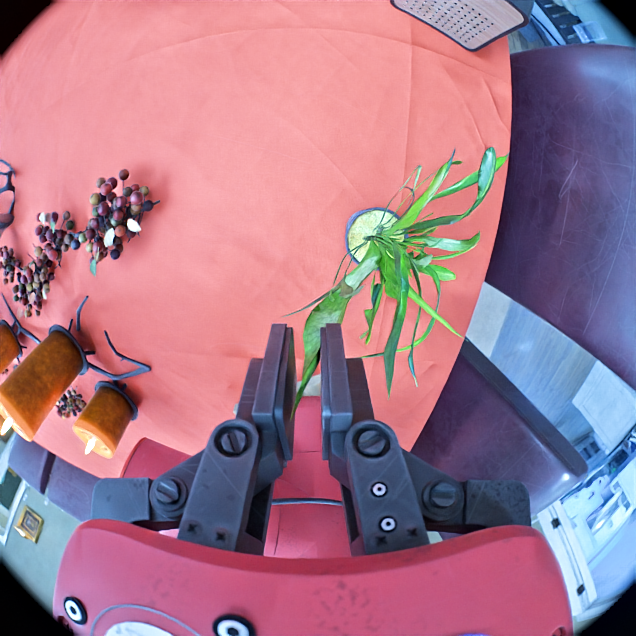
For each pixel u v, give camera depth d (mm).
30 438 122
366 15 123
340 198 217
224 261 237
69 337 229
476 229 233
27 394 135
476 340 1284
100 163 168
